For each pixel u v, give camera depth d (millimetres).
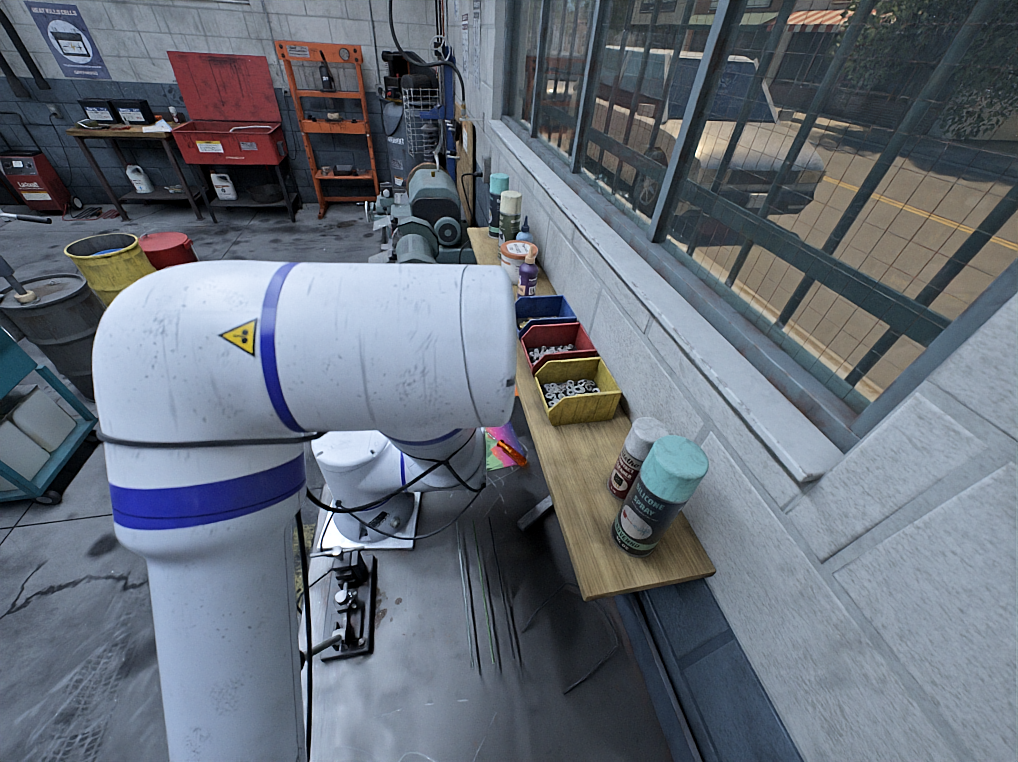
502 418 261
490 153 1915
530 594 855
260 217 4666
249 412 234
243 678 264
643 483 472
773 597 459
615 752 672
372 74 4369
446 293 236
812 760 427
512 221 1161
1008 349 254
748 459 478
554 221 1096
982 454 272
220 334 216
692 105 604
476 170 2401
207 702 255
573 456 684
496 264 1231
